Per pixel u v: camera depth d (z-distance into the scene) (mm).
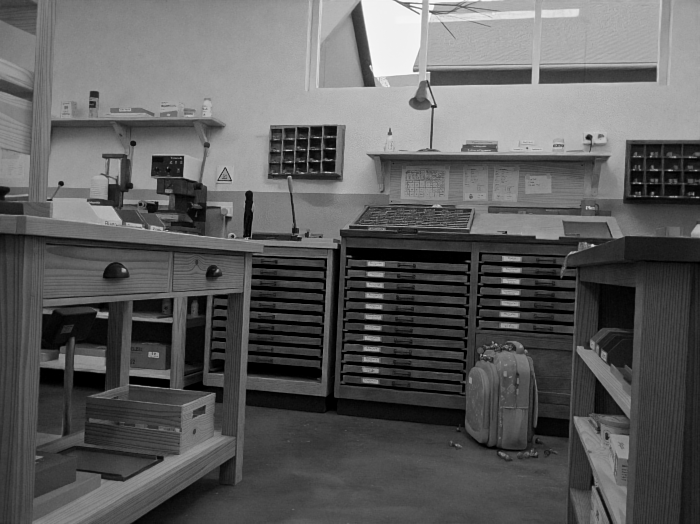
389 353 3645
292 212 4061
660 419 1075
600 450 1792
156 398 2523
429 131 4201
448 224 3707
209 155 4548
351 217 4310
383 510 2302
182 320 3902
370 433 3354
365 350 3675
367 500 2393
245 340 2524
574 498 2108
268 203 4444
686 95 3859
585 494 2152
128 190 4397
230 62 4523
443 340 3578
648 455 1078
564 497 2523
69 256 1514
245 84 4495
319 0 4477
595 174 3885
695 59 3850
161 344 4158
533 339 3467
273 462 2794
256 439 3142
